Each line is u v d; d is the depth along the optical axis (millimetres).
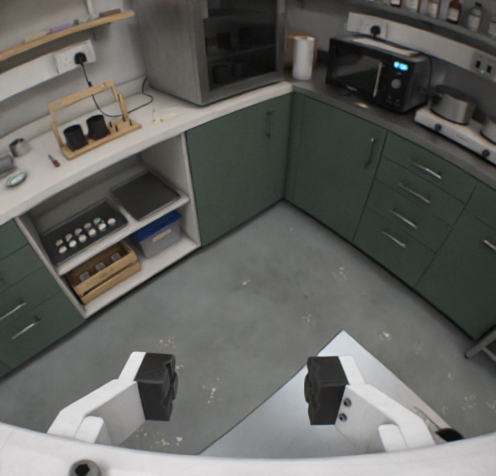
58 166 1137
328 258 1862
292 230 2036
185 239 1906
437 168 1093
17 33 1017
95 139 1195
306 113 1528
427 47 1058
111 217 1559
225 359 1529
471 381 1259
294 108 1572
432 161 1096
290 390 543
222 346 1575
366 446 76
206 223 1761
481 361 1310
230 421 1334
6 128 1266
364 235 1671
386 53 1073
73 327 1585
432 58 1083
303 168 1792
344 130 1397
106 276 1641
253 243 1994
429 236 1300
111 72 1420
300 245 1948
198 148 1387
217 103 1356
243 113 1411
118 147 1169
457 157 987
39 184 1072
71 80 1323
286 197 2078
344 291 1702
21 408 1425
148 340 1633
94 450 57
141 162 1875
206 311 1714
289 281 1784
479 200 991
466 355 1328
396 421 66
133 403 90
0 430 59
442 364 1349
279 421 510
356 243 1758
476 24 806
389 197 1393
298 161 1793
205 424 1335
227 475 51
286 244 1963
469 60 929
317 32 1659
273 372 1460
